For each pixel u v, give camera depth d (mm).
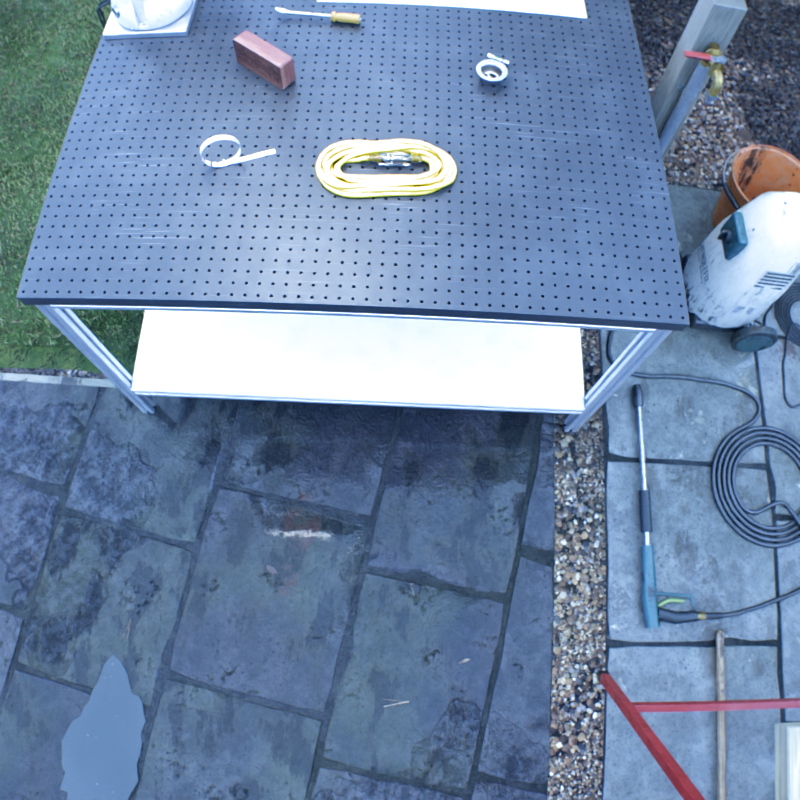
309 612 1765
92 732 1642
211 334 1782
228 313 1803
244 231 1256
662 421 1956
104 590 1771
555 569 1815
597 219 1277
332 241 1250
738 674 1712
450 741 1659
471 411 1958
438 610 1772
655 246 1260
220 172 1302
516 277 1230
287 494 1871
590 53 1435
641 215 1284
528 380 1751
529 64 1416
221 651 1727
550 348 1782
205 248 1243
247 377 1743
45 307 1284
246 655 1725
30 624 1732
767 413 1970
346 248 1245
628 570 1810
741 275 1741
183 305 1229
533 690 1704
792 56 2517
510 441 1930
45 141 2288
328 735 1660
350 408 1957
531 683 1710
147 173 1302
